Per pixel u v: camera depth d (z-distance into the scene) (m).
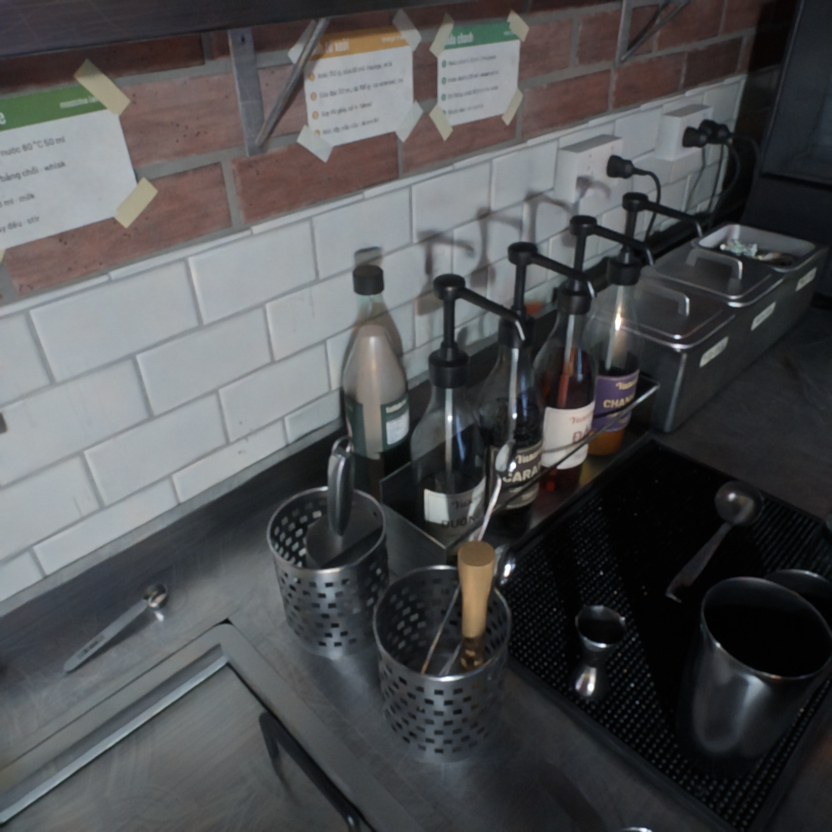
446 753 0.573
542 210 1.041
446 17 0.759
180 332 0.687
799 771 0.571
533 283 1.106
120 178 0.583
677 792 0.549
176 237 0.644
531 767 0.580
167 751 0.623
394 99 0.755
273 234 0.717
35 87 0.514
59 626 0.700
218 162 0.645
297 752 0.551
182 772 0.606
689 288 1.011
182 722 0.645
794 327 1.194
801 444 0.928
